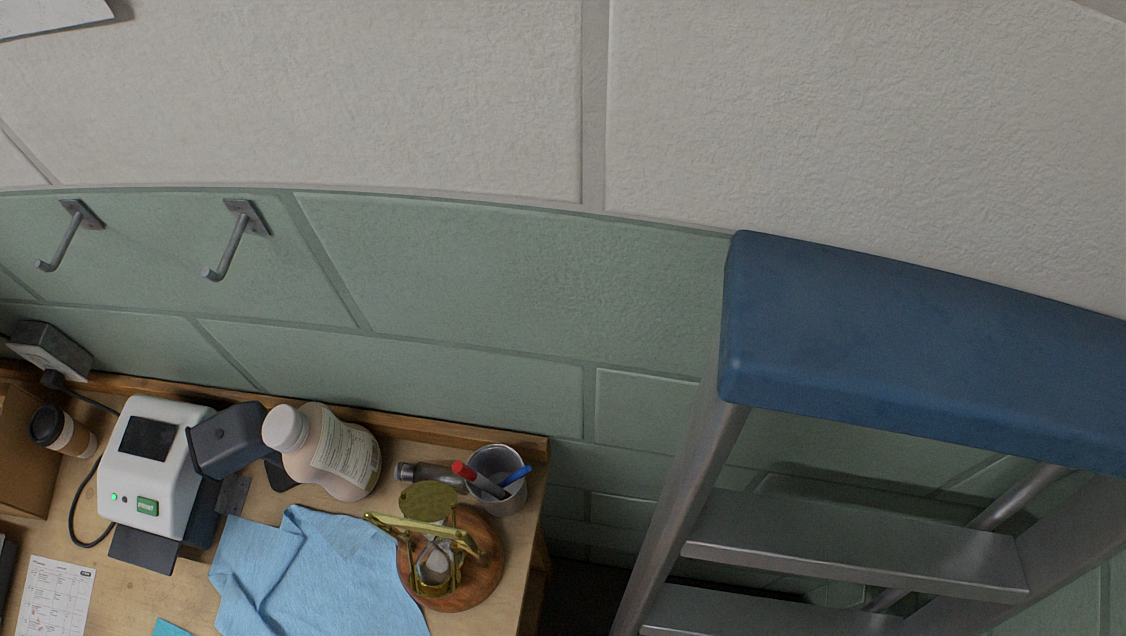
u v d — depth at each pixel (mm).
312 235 501
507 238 469
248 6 288
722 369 371
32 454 848
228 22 298
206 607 848
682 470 512
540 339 611
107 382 895
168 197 464
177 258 556
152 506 758
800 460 783
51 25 280
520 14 285
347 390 823
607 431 807
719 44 282
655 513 675
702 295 497
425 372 731
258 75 337
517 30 294
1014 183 314
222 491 867
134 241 533
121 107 364
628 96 325
